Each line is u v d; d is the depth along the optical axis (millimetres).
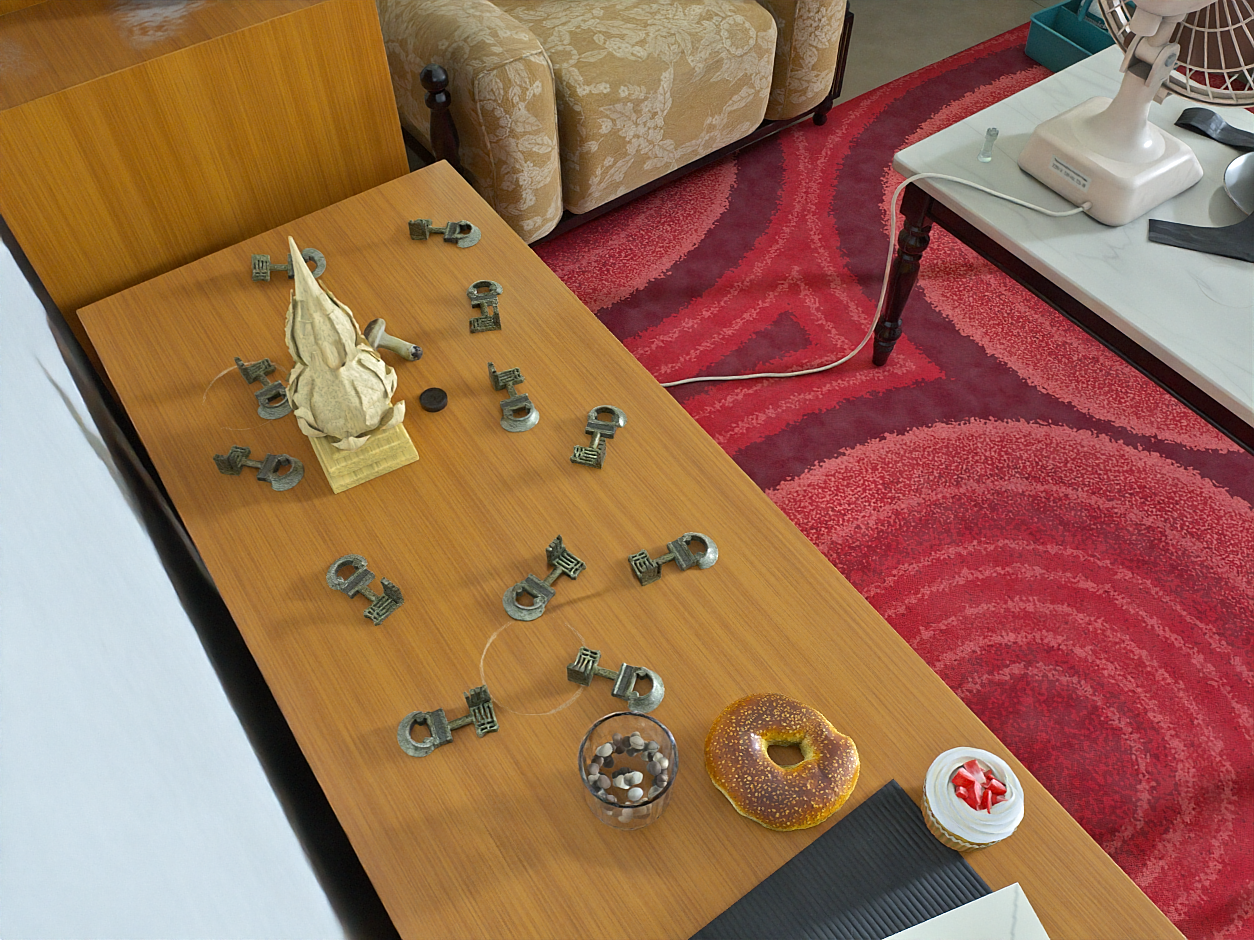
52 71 961
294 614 797
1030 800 708
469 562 826
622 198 2050
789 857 685
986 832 652
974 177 1485
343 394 816
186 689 572
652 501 862
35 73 959
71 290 1084
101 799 280
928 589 1582
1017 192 1465
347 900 810
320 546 835
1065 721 1451
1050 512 1668
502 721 744
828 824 699
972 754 684
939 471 1719
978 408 1802
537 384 941
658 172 1992
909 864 679
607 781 664
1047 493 1691
